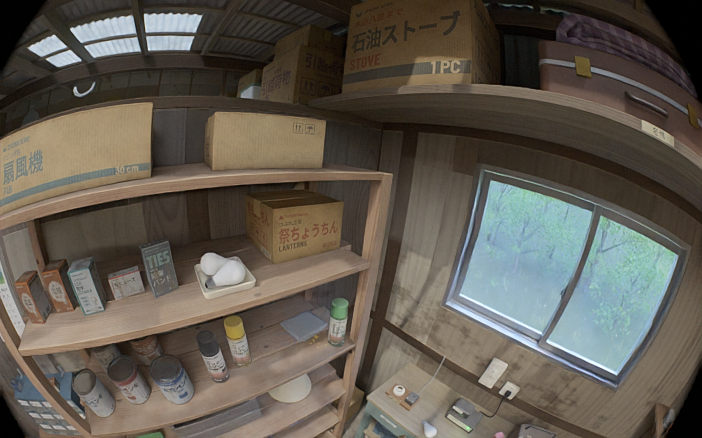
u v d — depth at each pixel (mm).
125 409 349
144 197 570
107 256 510
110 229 504
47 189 168
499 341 850
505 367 791
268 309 1007
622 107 177
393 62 568
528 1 440
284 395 885
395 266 1266
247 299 496
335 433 1235
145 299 409
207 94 2465
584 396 469
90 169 239
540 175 656
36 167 133
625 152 271
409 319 1244
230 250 717
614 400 317
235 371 655
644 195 314
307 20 1212
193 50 1534
